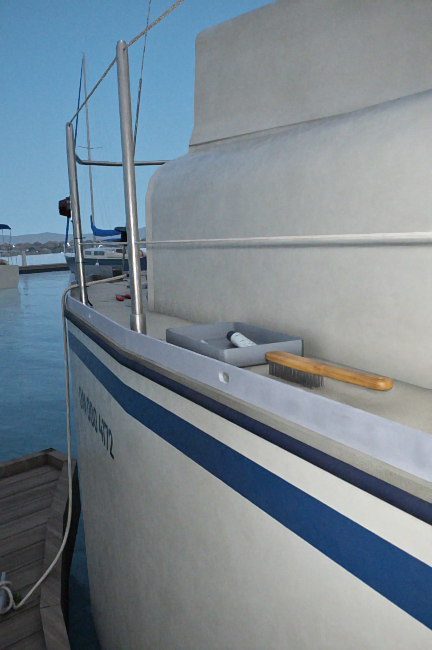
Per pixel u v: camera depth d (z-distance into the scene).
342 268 0.985
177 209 1.607
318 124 1.147
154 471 1.109
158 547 1.136
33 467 3.547
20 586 2.319
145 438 1.135
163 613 1.152
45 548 2.469
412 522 0.524
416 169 0.823
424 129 0.813
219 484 0.866
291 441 0.676
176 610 1.085
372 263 0.917
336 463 0.606
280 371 0.906
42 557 2.532
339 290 0.993
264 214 1.200
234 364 0.982
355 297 0.955
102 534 1.710
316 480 0.648
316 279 1.053
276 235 1.166
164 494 1.075
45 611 2.039
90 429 1.731
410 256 0.842
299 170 1.079
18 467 3.480
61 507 2.852
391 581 0.556
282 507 0.717
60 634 1.913
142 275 3.165
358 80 1.481
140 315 1.274
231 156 1.370
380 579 0.570
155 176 1.801
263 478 0.751
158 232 1.750
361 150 0.927
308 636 0.694
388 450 0.557
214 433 0.863
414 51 1.371
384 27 1.422
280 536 0.728
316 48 1.567
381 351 0.899
